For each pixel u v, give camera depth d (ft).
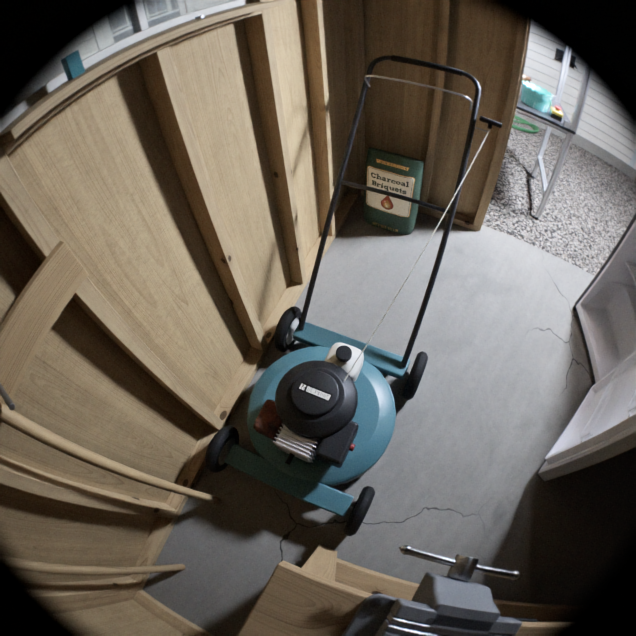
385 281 5.388
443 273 5.409
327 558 2.693
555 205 6.276
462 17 2.690
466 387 4.473
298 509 3.879
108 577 2.824
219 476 4.118
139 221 2.215
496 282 5.276
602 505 3.303
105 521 2.712
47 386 1.835
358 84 4.224
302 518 3.821
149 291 2.609
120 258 2.182
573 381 4.326
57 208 1.506
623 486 3.348
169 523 3.691
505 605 2.417
